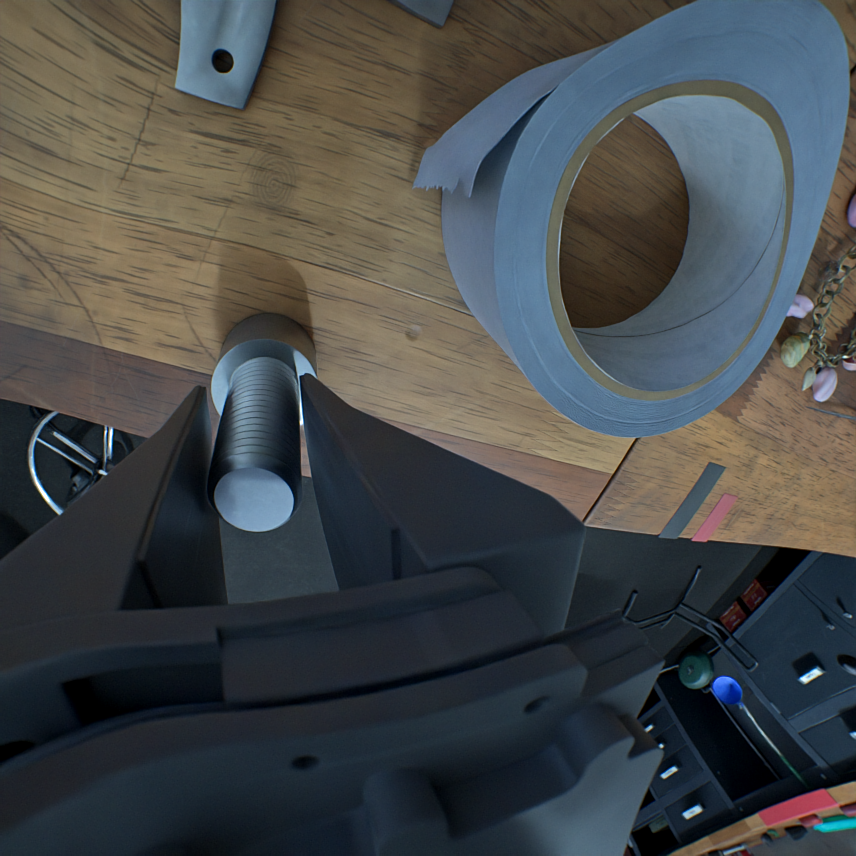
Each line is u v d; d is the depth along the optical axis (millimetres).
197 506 83
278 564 1320
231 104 100
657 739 2398
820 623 1833
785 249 113
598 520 221
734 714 2565
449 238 131
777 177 103
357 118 115
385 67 108
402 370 159
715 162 120
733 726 2418
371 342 151
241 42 93
